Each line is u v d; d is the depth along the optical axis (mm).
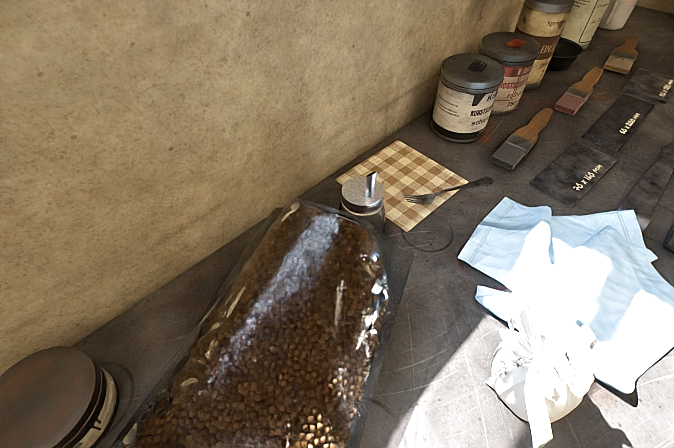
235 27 375
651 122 702
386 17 527
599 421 370
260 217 566
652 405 379
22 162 307
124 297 461
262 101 450
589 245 491
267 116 468
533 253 479
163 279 492
